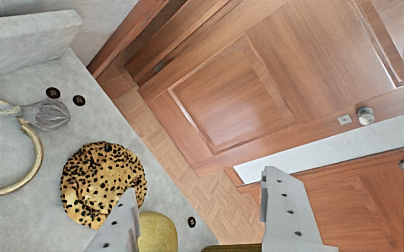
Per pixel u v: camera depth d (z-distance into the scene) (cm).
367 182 147.0
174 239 29.5
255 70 111.5
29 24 20.8
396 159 124.4
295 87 105.9
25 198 21.7
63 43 26.2
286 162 156.9
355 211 160.6
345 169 139.5
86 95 29.8
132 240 8.4
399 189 140.2
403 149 119.7
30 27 20.7
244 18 103.0
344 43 90.2
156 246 27.4
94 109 29.8
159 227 28.6
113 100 139.0
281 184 9.9
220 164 147.7
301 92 105.6
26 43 21.7
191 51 122.1
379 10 81.7
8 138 22.5
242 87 118.3
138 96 153.3
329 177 157.1
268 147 126.1
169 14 215.3
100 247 7.5
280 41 100.4
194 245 32.5
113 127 30.7
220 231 158.3
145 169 31.7
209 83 126.1
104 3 32.2
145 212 28.7
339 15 87.1
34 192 22.3
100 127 29.5
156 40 133.7
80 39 37.5
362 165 133.9
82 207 23.4
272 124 119.8
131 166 28.8
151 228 27.8
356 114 99.1
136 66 149.4
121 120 32.0
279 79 107.6
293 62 101.6
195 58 122.9
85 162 25.1
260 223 191.6
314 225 7.6
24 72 25.7
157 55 138.2
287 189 9.5
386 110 93.5
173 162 152.7
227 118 130.7
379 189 145.6
